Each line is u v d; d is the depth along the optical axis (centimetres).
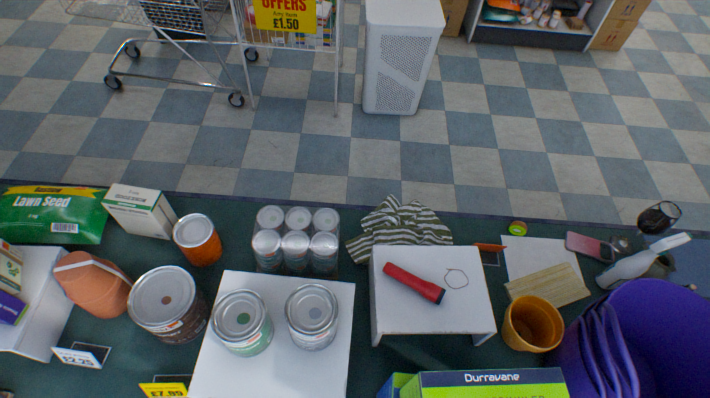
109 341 100.4
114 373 96.3
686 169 231.0
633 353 97.1
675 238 97.5
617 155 234.1
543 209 207.5
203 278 111.7
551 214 206.0
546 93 263.5
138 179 202.4
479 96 257.4
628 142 241.1
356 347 103.4
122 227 119.4
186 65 256.9
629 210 210.8
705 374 82.9
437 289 94.7
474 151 228.6
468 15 293.7
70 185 126.9
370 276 109.6
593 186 218.9
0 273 87.4
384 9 196.5
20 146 209.9
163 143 217.4
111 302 98.5
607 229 130.2
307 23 186.3
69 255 91.5
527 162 226.3
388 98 230.7
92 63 252.3
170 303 91.8
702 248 128.2
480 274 102.5
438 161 222.4
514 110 251.6
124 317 104.1
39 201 112.5
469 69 273.5
